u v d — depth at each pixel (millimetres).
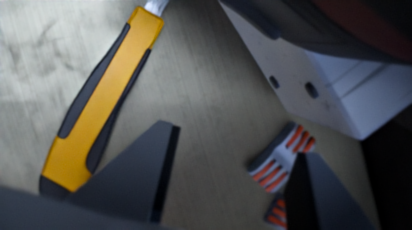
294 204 108
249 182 294
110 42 296
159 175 100
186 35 300
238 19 223
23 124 288
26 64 292
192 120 295
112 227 58
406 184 269
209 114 296
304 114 207
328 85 158
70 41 295
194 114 296
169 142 114
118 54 282
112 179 96
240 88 299
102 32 296
